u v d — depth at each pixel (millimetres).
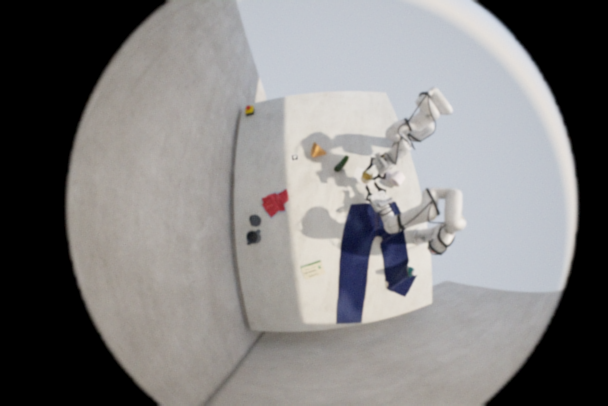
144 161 387
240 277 1061
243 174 1207
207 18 430
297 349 972
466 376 258
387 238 1073
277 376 630
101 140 138
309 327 995
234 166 1289
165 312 374
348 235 1118
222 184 1077
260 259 1089
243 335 919
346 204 1161
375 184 1074
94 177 134
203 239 789
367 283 1057
